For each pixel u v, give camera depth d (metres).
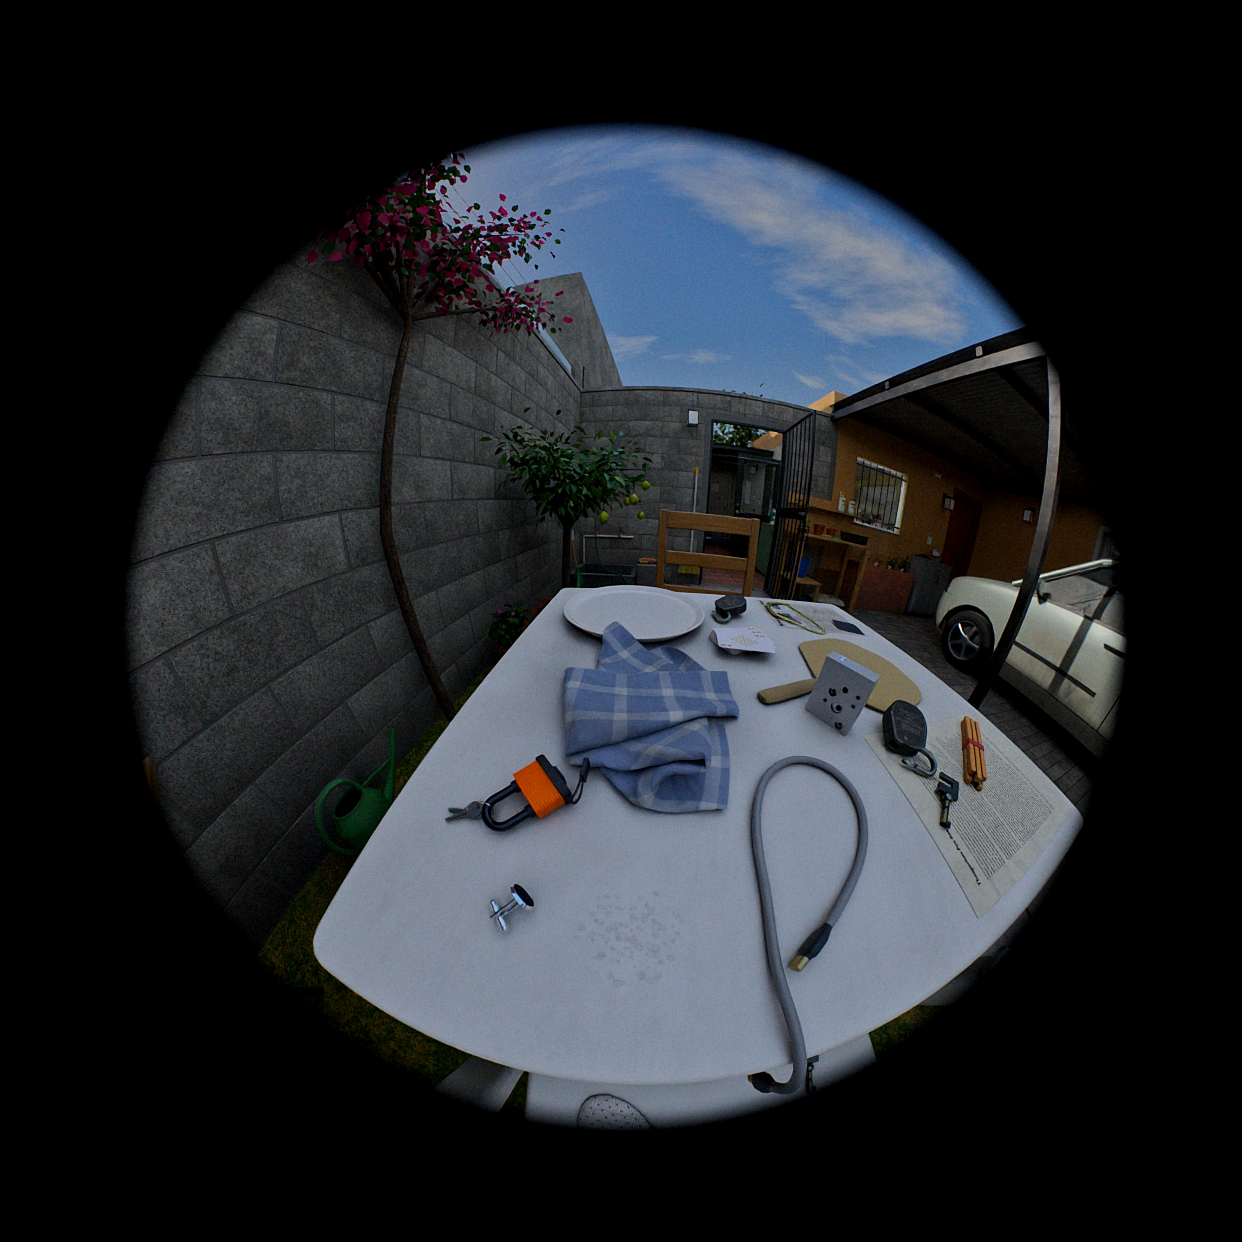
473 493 1.226
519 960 0.075
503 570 1.653
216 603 0.212
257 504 0.279
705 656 0.382
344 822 0.424
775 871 0.121
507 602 1.747
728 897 0.111
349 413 0.457
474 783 0.182
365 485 0.612
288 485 0.352
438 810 0.153
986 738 0.159
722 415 2.455
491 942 0.081
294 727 0.420
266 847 0.223
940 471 2.013
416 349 0.580
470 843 0.136
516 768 0.202
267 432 0.240
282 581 0.393
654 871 0.131
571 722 0.230
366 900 0.076
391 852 0.112
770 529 3.665
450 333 0.689
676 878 0.126
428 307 0.513
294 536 0.408
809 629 0.470
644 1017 0.052
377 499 0.677
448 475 1.013
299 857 0.307
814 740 0.226
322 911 0.250
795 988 0.052
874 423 2.001
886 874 0.093
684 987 0.065
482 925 0.089
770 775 0.188
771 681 0.324
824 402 2.278
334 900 0.065
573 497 1.430
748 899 0.108
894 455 2.157
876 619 2.530
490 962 0.070
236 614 0.267
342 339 0.305
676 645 0.412
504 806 0.168
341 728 0.587
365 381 0.457
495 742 0.225
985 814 0.088
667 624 0.457
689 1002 0.058
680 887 0.121
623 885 0.123
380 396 0.540
